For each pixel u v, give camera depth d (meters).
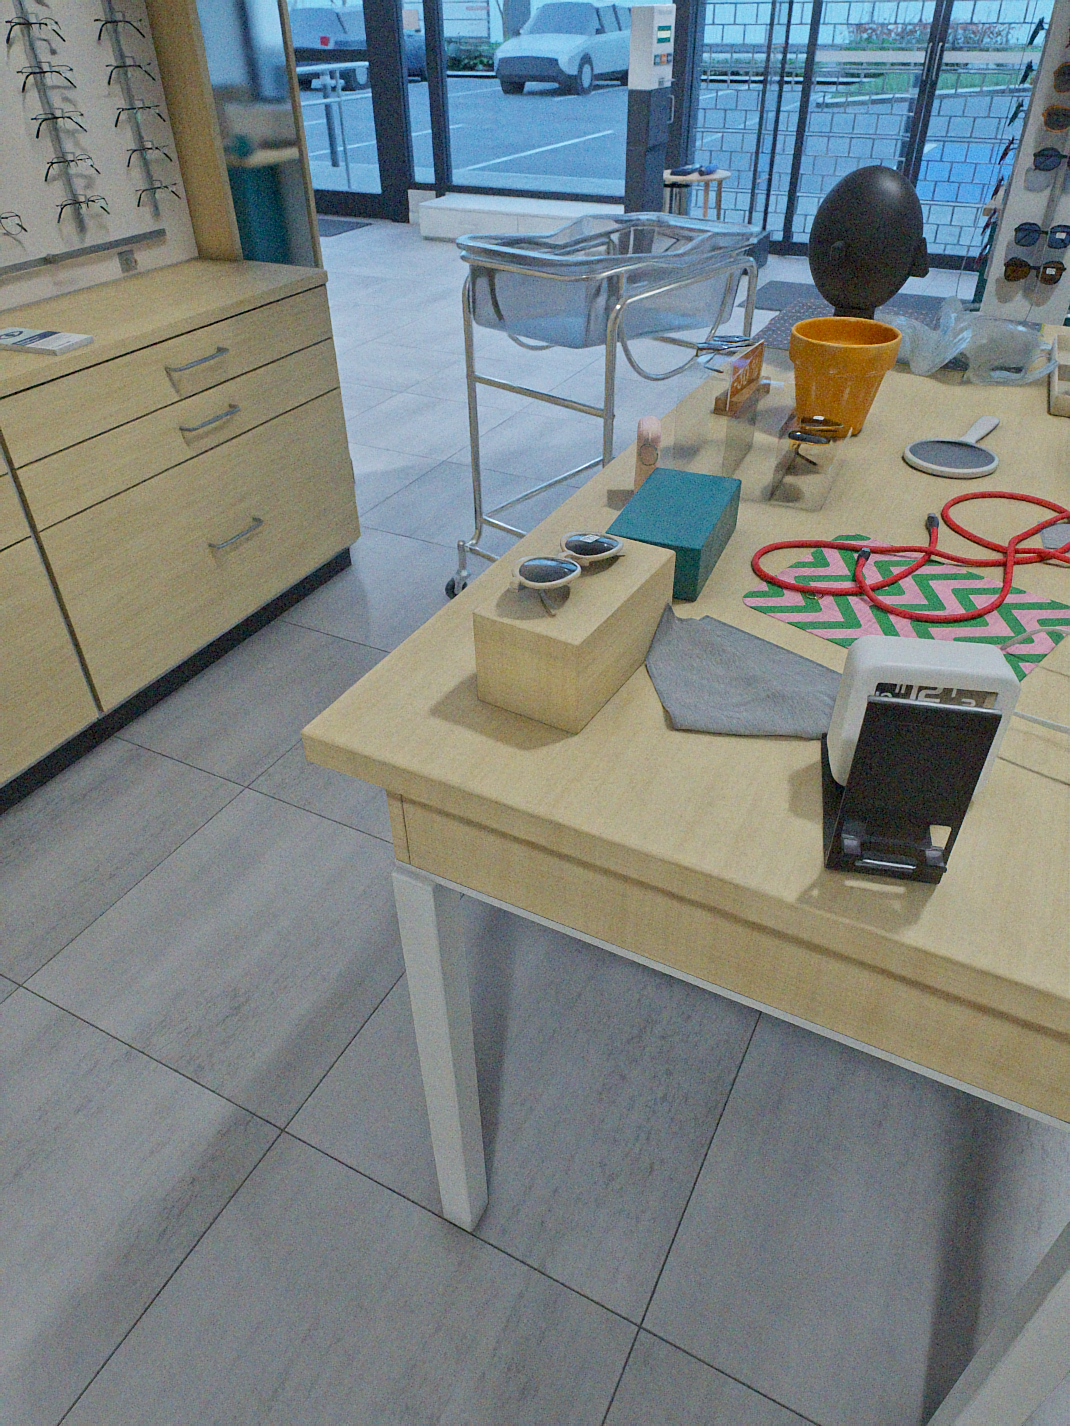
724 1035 1.578
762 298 5.401
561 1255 1.305
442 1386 1.183
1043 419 1.341
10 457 1.771
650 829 0.689
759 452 1.257
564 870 0.806
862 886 0.643
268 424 2.349
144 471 2.051
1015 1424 0.937
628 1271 1.287
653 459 1.088
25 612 1.884
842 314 1.456
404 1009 1.627
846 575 0.985
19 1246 1.323
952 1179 1.381
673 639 0.886
